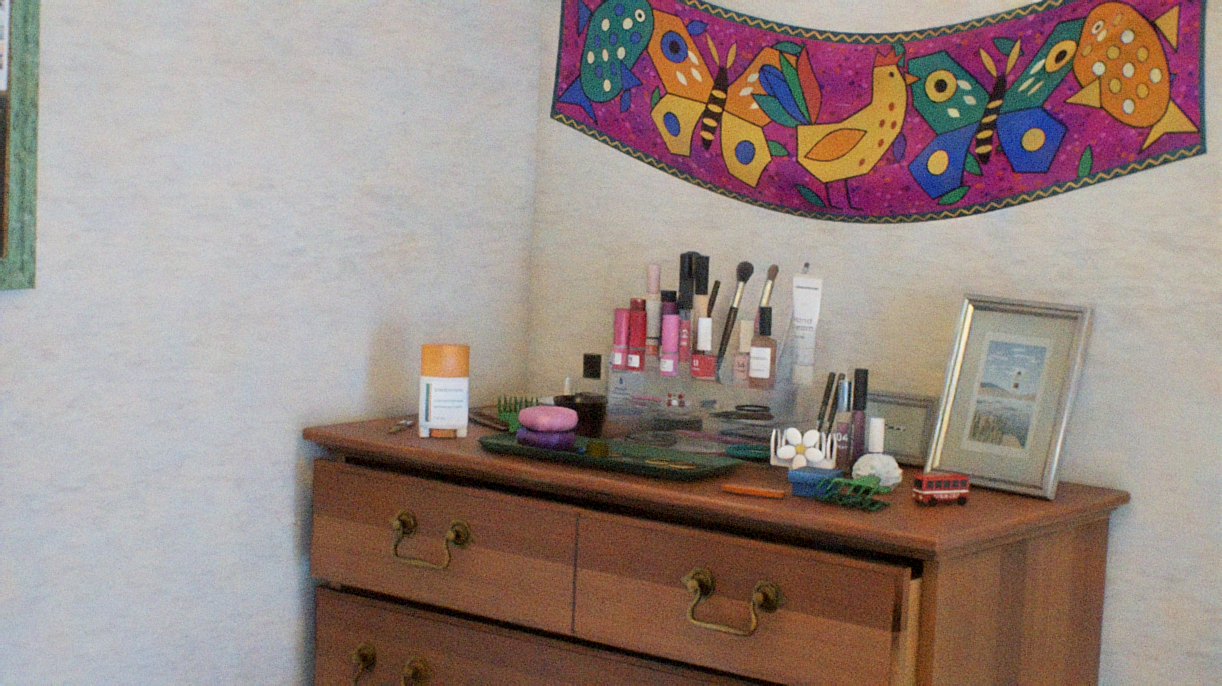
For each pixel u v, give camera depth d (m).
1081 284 2.925
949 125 3.012
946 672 2.602
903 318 3.084
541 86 3.434
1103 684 2.939
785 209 3.179
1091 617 2.869
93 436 2.855
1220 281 2.814
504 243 3.413
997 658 2.691
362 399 3.215
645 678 2.766
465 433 3.068
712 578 2.682
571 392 3.320
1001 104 2.962
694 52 3.263
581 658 2.824
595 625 2.792
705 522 3.129
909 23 3.053
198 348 2.973
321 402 3.154
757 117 3.196
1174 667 2.879
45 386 2.791
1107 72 2.877
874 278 3.108
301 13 3.055
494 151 3.376
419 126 3.249
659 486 2.759
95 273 2.833
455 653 2.948
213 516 3.022
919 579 2.579
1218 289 2.816
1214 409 2.828
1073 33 2.911
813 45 3.136
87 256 2.821
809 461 2.822
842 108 3.122
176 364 2.947
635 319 3.031
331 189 3.129
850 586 2.570
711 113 3.228
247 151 3.005
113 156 2.837
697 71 3.258
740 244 3.236
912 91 3.053
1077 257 2.926
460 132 3.316
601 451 2.910
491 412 3.306
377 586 3.010
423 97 3.250
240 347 3.029
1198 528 2.849
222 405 3.015
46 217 2.768
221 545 3.038
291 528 3.133
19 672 2.803
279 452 3.102
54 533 2.823
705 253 3.272
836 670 2.588
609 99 3.357
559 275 3.434
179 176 2.921
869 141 3.087
